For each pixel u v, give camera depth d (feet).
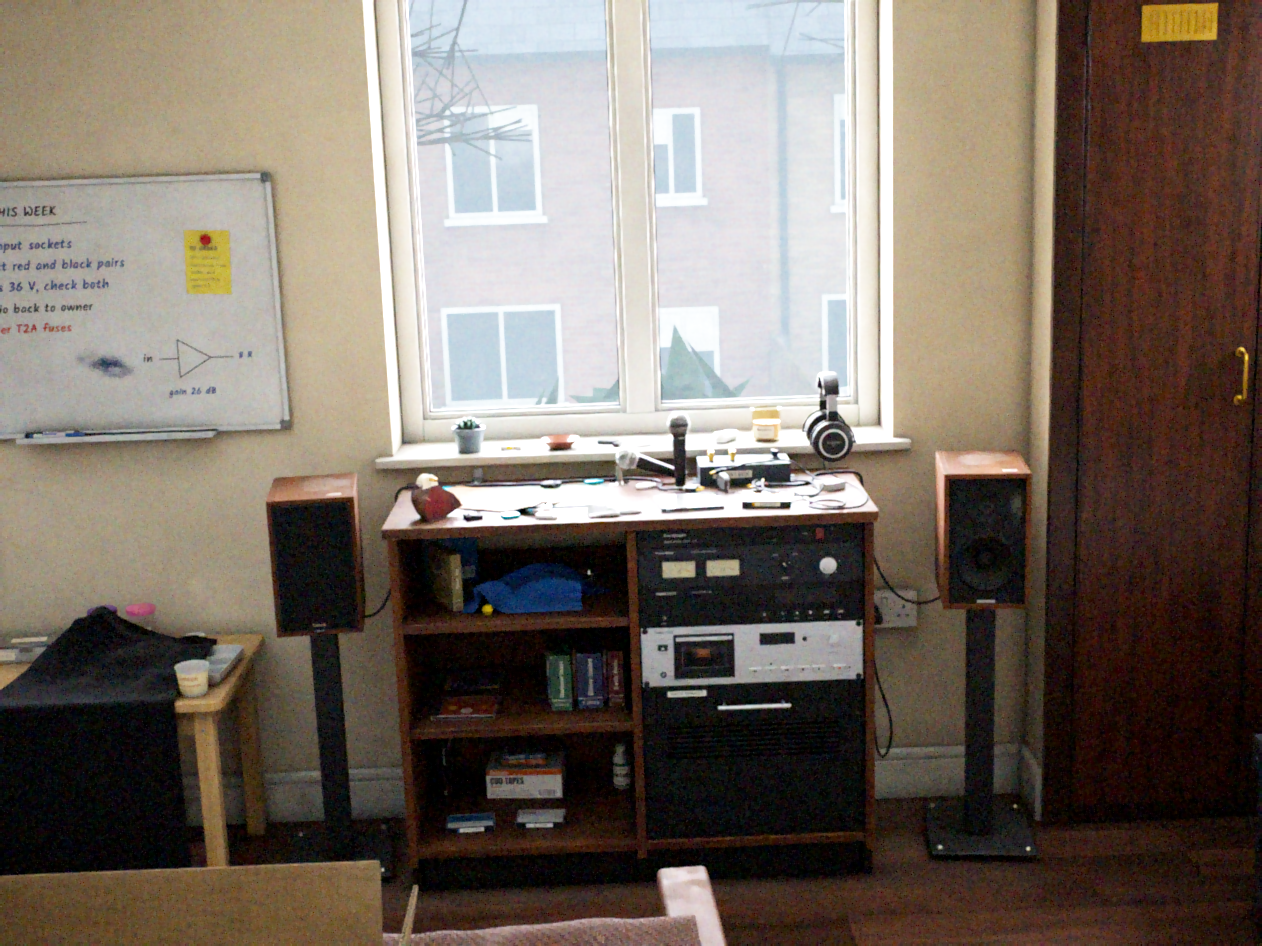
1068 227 12.157
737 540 11.739
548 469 13.166
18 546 13.214
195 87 12.496
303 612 12.026
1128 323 12.316
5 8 12.349
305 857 12.849
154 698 11.767
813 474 12.762
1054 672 12.878
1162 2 11.835
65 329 12.819
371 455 13.114
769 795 12.149
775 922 11.714
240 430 13.052
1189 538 12.674
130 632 12.905
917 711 13.653
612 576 12.887
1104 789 13.092
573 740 13.502
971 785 12.756
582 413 13.730
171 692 11.872
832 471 12.864
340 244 12.763
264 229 12.689
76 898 4.676
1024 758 13.519
